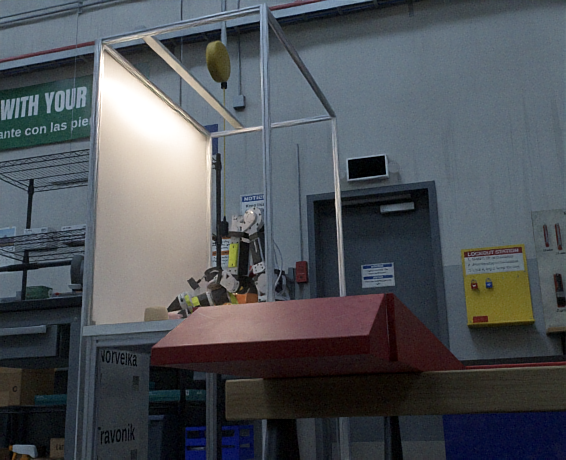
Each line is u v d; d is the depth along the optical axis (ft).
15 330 7.811
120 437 8.234
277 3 19.730
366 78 18.367
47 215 20.195
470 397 2.087
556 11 17.335
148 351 7.682
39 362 8.329
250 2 19.999
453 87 17.616
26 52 21.945
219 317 1.679
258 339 1.472
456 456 8.889
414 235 17.487
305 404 2.223
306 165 18.245
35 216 20.306
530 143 16.714
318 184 18.017
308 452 16.419
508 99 17.134
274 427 2.265
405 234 17.559
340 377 2.213
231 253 7.887
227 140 19.103
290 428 2.283
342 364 1.689
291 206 18.082
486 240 16.448
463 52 17.771
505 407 2.053
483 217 16.600
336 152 9.571
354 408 2.176
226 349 1.478
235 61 19.655
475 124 17.217
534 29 17.383
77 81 21.025
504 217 16.460
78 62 21.173
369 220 17.918
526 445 8.690
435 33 18.120
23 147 21.054
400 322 1.742
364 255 17.728
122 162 7.861
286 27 19.451
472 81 17.512
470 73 17.579
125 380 8.478
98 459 7.743
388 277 17.412
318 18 19.157
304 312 1.615
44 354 7.757
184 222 9.240
